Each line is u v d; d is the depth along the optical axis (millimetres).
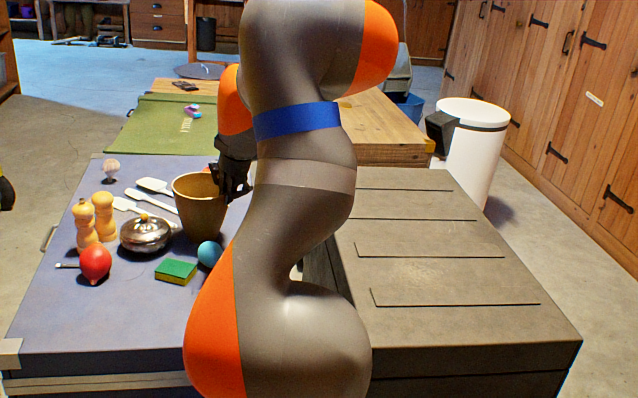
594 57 2771
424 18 5854
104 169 1512
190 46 3782
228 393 586
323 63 637
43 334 981
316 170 607
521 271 1378
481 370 1153
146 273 1182
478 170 2352
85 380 991
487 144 2293
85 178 1557
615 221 2609
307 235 610
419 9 5795
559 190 3075
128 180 1573
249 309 585
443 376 1150
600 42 2722
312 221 607
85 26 5715
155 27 5438
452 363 1128
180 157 1757
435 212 1616
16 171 2822
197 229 1259
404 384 1140
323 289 646
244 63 638
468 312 1203
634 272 2472
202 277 1189
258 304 587
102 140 3305
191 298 1121
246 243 610
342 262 1336
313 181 605
